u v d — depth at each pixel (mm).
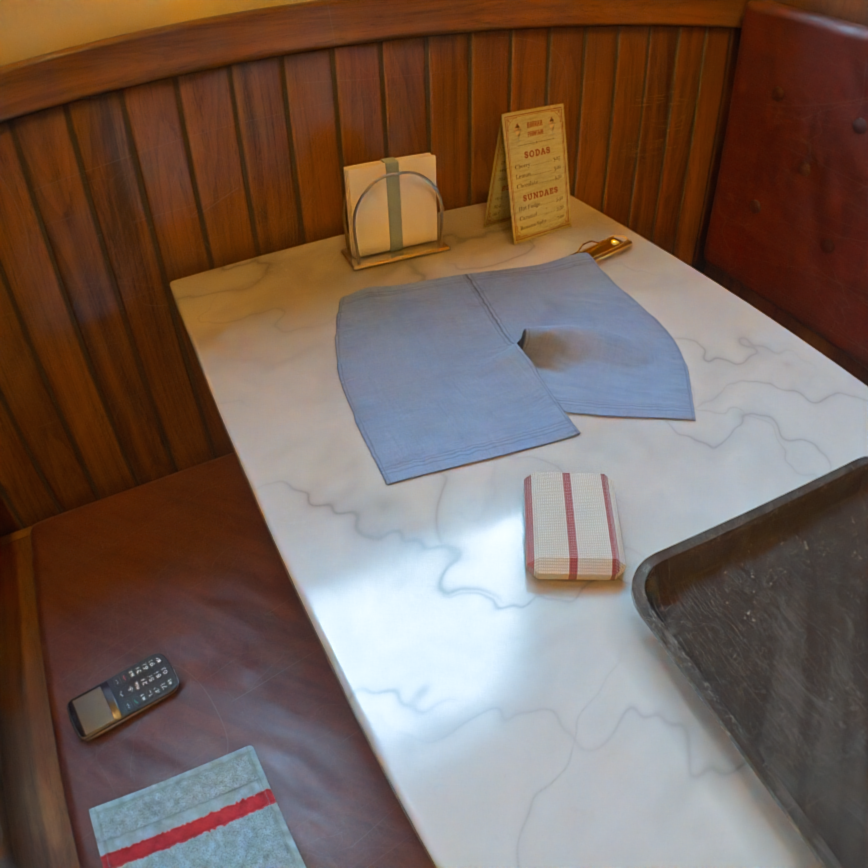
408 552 504
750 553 486
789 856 326
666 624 446
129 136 716
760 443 585
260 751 658
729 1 945
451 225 923
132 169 740
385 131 868
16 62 592
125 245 792
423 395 638
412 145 898
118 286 819
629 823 351
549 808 361
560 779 374
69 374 853
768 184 1029
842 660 416
